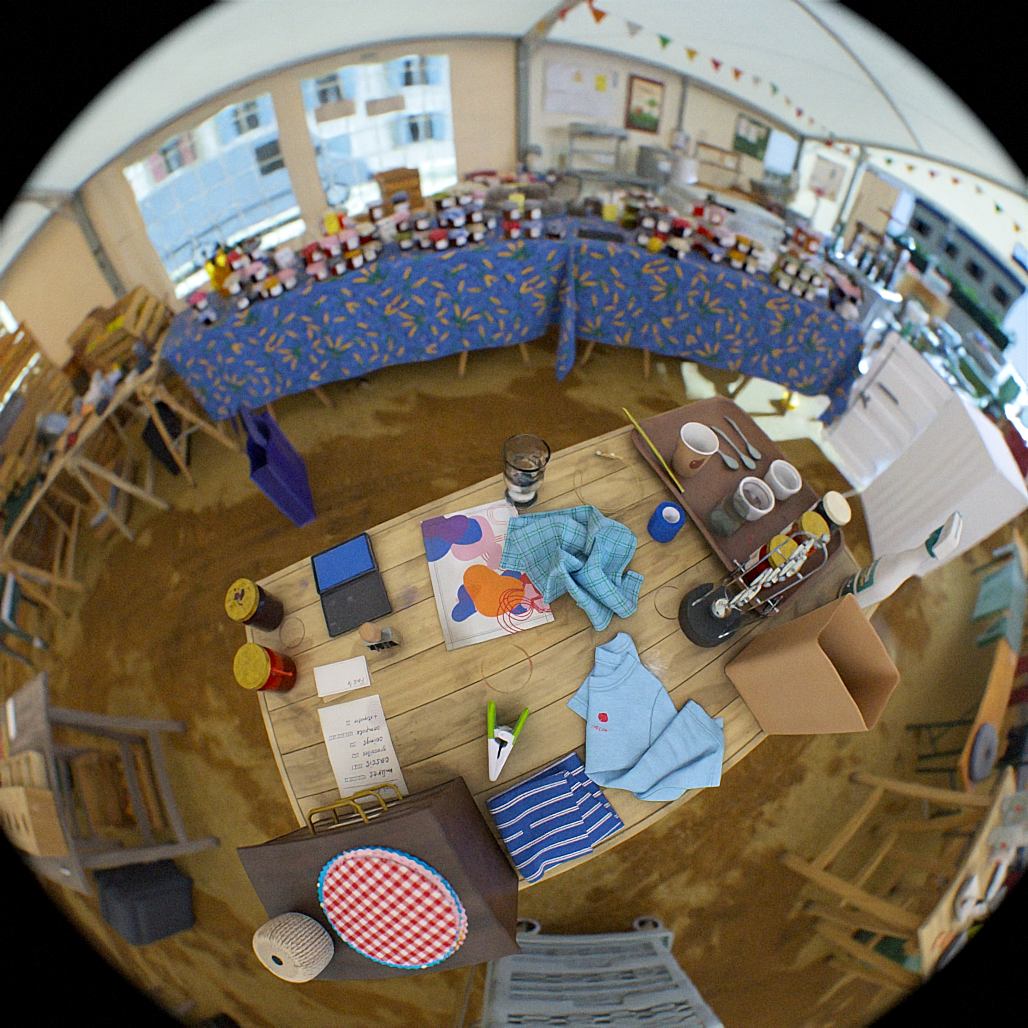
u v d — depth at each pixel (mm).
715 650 473
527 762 406
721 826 859
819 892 608
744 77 1250
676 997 270
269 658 387
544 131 2096
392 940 159
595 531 516
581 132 1998
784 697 342
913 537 1078
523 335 1622
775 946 508
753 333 1367
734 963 507
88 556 1300
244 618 406
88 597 1160
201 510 1476
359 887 186
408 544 557
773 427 1752
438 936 167
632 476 622
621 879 793
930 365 2786
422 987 518
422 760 405
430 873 203
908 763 809
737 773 953
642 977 372
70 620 1058
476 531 564
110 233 841
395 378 1895
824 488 1552
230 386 1341
